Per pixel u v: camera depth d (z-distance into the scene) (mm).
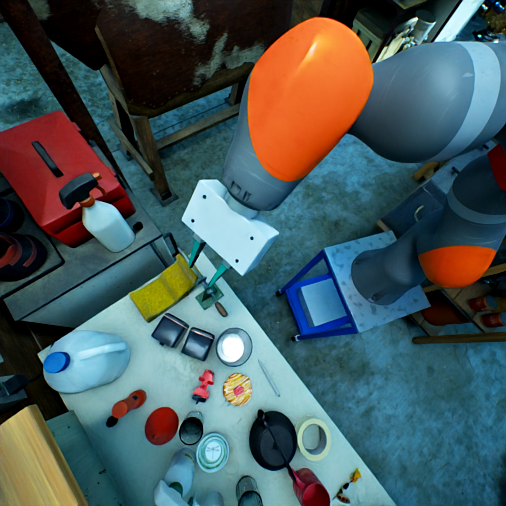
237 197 327
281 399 830
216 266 1888
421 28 2870
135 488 697
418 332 1952
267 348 880
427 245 681
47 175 702
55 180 700
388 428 1679
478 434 1754
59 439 619
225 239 377
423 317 1827
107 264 793
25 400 631
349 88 241
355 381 1752
